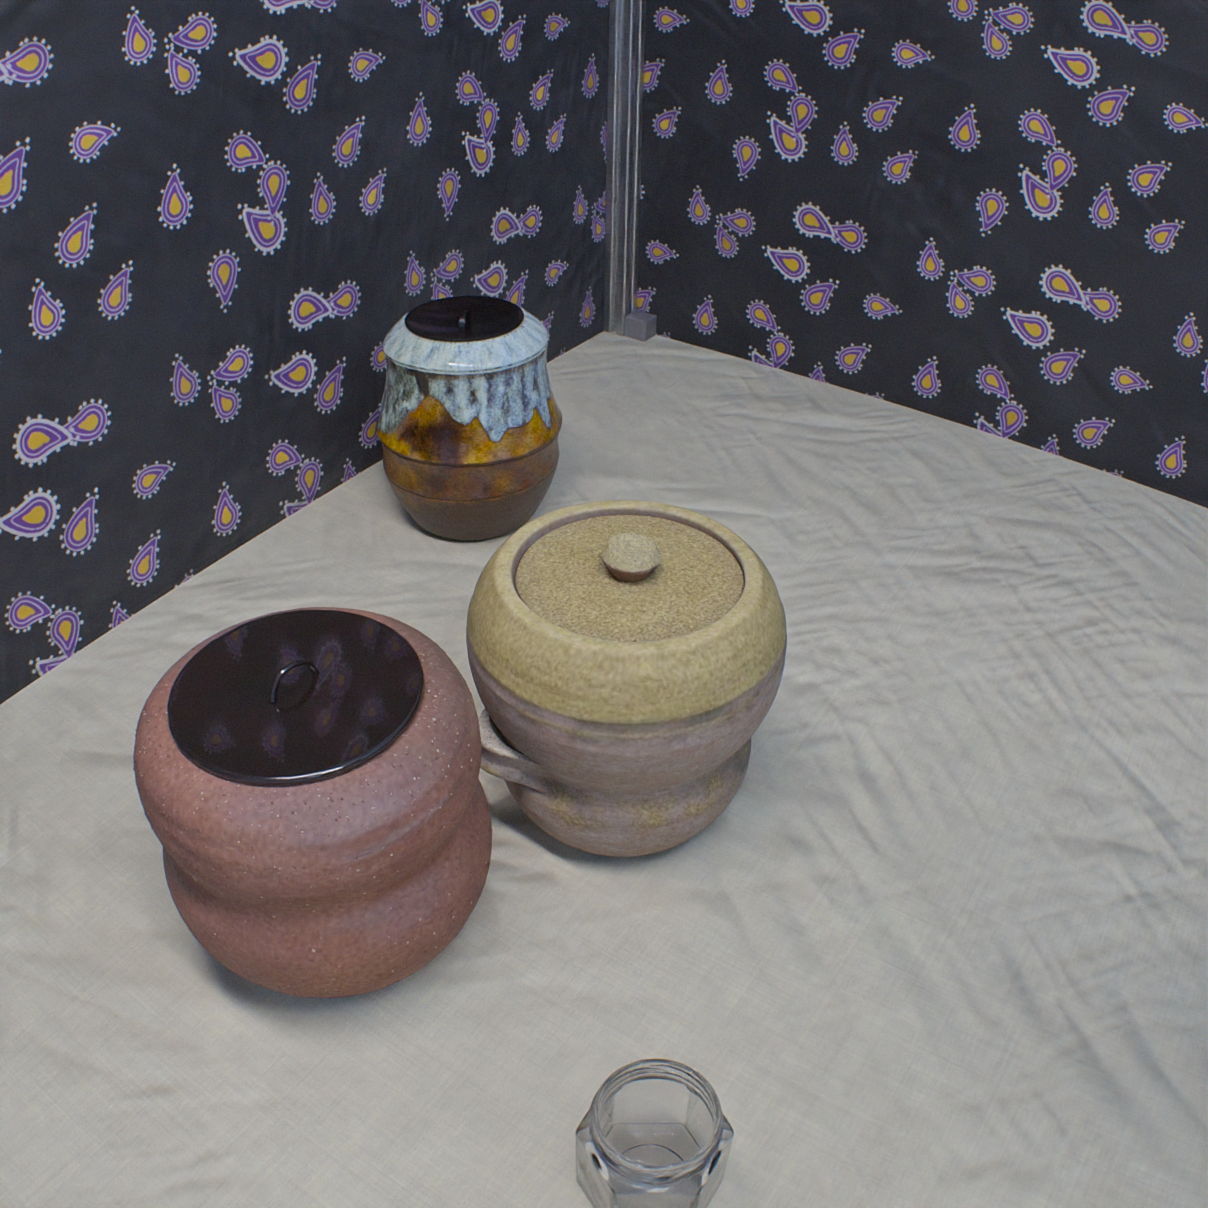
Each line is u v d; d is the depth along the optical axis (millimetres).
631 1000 608
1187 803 727
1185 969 614
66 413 756
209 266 820
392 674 549
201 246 805
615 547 615
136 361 795
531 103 1072
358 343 999
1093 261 1001
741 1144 537
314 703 530
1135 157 921
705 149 1177
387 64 888
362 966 539
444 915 559
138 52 680
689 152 1190
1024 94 951
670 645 571
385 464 946
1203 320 963
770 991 614
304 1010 595
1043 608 910
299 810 486
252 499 956
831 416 1181
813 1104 555
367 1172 518
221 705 527
